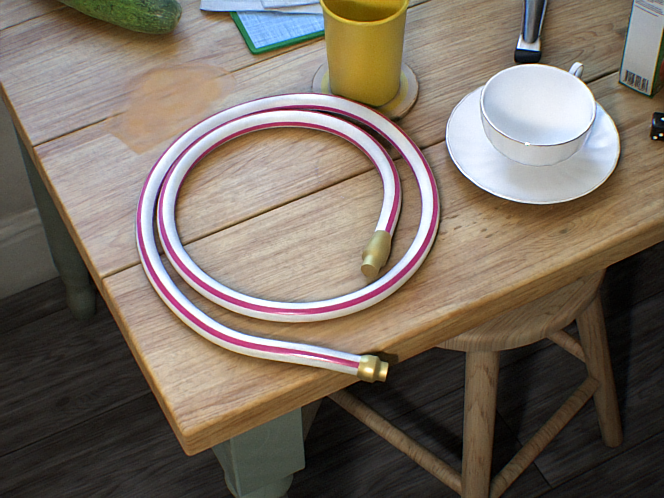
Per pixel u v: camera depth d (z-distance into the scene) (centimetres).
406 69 112.6
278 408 94.1
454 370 183.0
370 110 107.5
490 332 131.6
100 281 100.2
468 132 107.4
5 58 115.7
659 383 180.7
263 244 101.5
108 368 184.1
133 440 176.5
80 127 110.0
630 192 104.2
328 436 176.5
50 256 190.8
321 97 108.6
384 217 100.8
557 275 100.3
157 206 104.1
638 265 194.2
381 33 103.0
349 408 157.3
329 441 176.0
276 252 100.9
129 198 104.7
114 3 115.0
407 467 173.2
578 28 116.9
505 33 116.5
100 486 172.0
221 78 113.4
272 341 93.8
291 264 100.2
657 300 190.0
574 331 186.8
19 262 188.5
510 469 154.0
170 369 94.2
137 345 95.7
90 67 114.7
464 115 108.3
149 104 111.4
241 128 107.9
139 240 100.3
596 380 161.8
